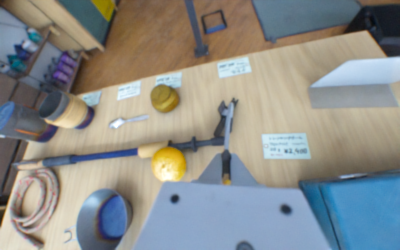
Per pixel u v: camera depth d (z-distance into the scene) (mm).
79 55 1689
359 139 227
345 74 213
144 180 295
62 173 358
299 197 79
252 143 268
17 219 325
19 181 360
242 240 64
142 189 290
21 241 318
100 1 1796
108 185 312
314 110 261
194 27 1116
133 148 303
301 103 271
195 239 66
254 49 1227
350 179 155
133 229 266
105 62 1724
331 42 301
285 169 239
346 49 286
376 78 222
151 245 66
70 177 347
